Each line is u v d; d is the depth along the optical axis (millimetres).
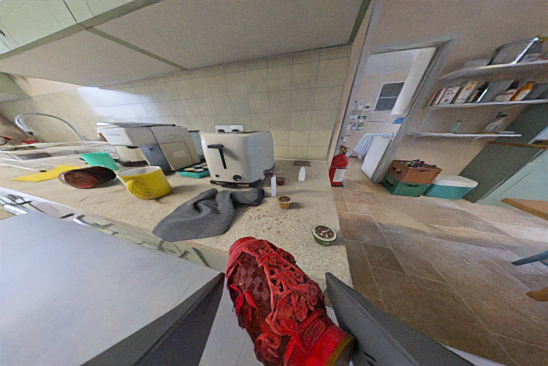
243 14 307
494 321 618
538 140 1195
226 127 700
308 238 213
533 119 1211
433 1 1095
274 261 63
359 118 3078
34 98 1026
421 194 1634
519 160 1240
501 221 1248
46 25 352
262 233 224
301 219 256
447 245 1008
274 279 55
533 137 1194
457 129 1495
